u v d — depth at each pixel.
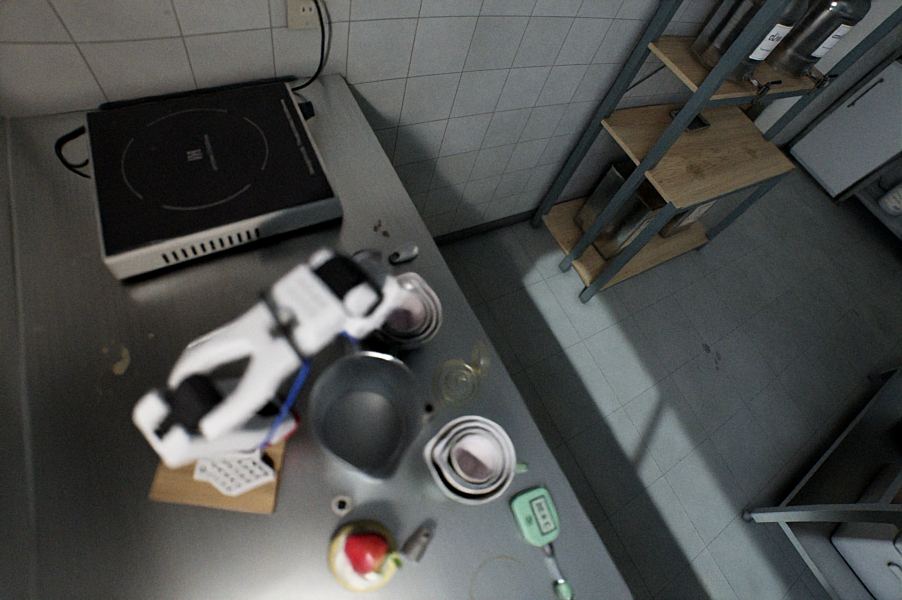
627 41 1.196
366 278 0.348
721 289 2.083
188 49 0.667
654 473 1.509
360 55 0.850
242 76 0.759
